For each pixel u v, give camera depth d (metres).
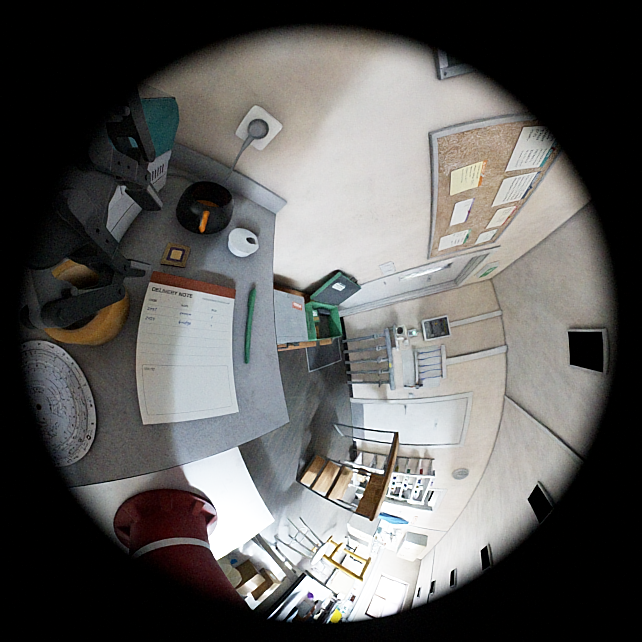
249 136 0.075
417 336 1.610
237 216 0.221
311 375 1.576
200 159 0.087
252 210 0.257
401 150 0.123
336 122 0.082
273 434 0.966
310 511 0.757
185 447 0.079
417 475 0.868
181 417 0.091
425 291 1.455
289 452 1.007
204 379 0.136
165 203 0.086
